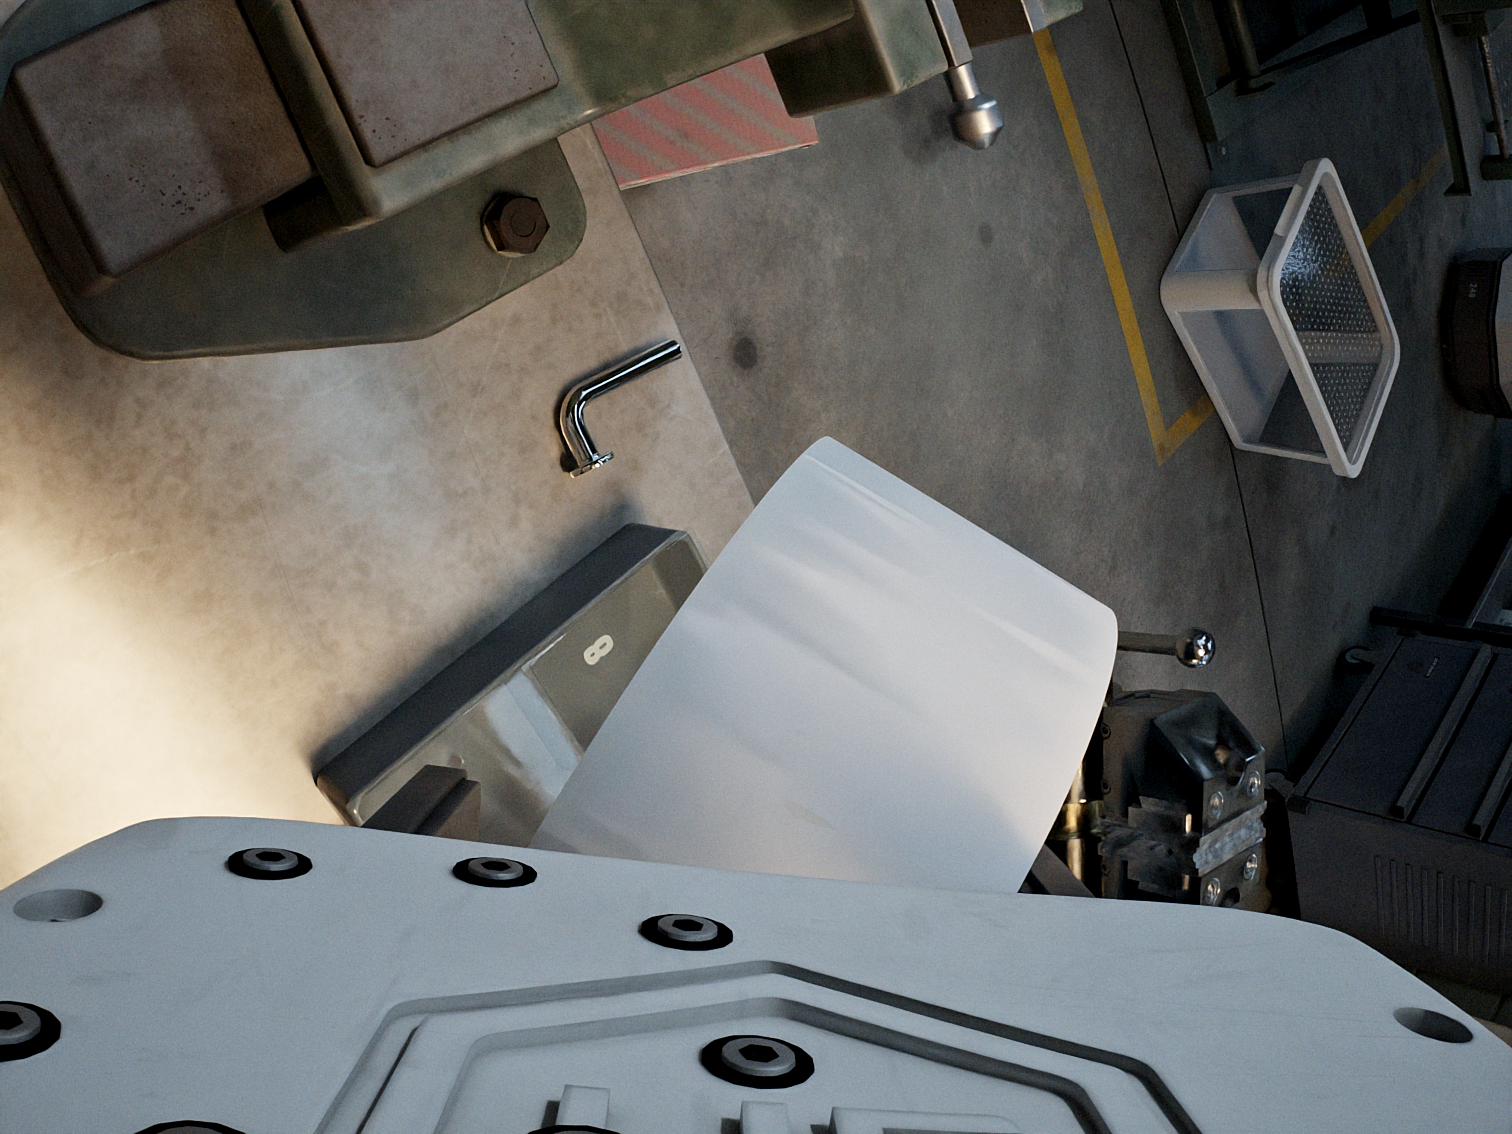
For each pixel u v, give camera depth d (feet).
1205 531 7.698
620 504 1.352
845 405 5.536
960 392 6.017
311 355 1.110
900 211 5.627
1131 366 6.954
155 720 1.048
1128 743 4.884
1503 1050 0.193
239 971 0.180
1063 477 6.630
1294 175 6.815
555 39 0.859
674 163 3.539
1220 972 0.226
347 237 1.068
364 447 1.156
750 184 5.057
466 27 0.802
